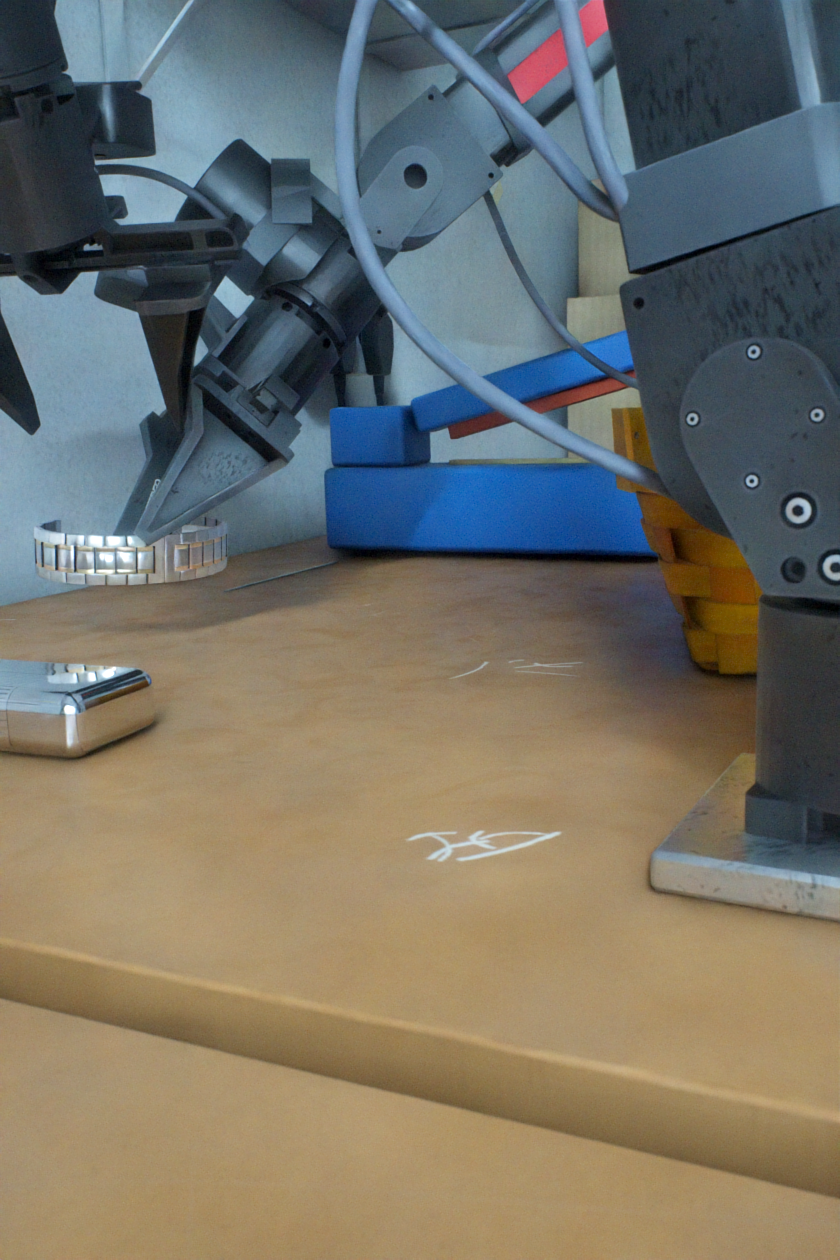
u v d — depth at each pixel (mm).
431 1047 226
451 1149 189
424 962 253
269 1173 184
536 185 1728
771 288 262
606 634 613
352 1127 195
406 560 950
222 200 614
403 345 1348
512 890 290
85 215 484
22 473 811
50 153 462
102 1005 262
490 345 1594
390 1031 230
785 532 260
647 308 280
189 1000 250
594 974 245
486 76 306
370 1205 176
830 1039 218
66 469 851
